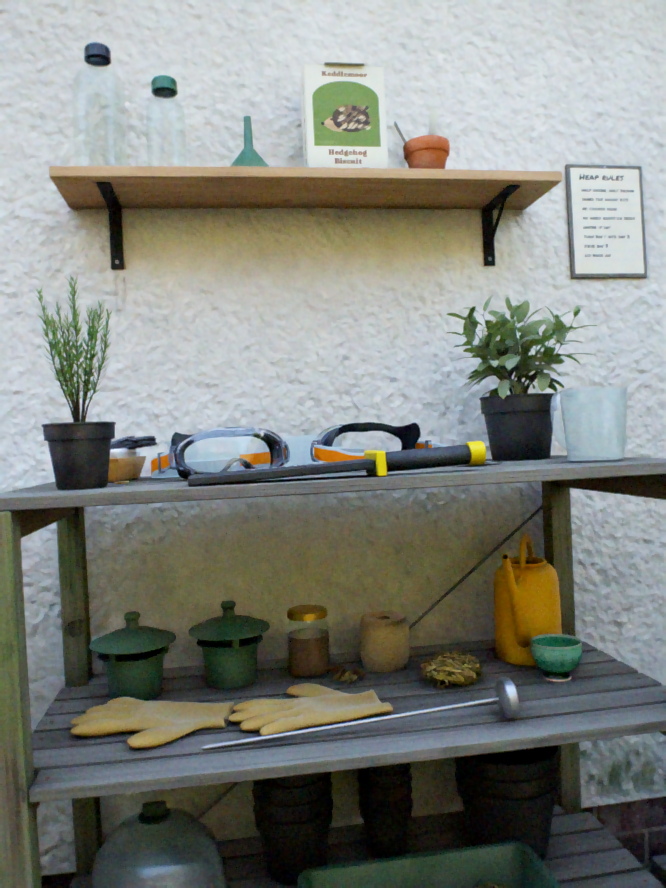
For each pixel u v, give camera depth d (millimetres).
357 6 1360
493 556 1397
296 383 1341
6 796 813
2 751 813
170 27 1308
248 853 1234
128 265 1296
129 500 839
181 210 1310
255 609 1329
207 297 1317
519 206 1384
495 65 1400
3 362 1264
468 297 1391
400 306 1371
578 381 1424
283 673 1209
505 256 1402
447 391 1384
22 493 882
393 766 1184
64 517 1128
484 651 1279
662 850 1463
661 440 1450
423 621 1376
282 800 1119
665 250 1453
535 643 1152
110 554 1290
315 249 1347
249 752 903
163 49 1306
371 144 1251
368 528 1360
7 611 814
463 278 1389
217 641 1213
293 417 1340
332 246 1351
